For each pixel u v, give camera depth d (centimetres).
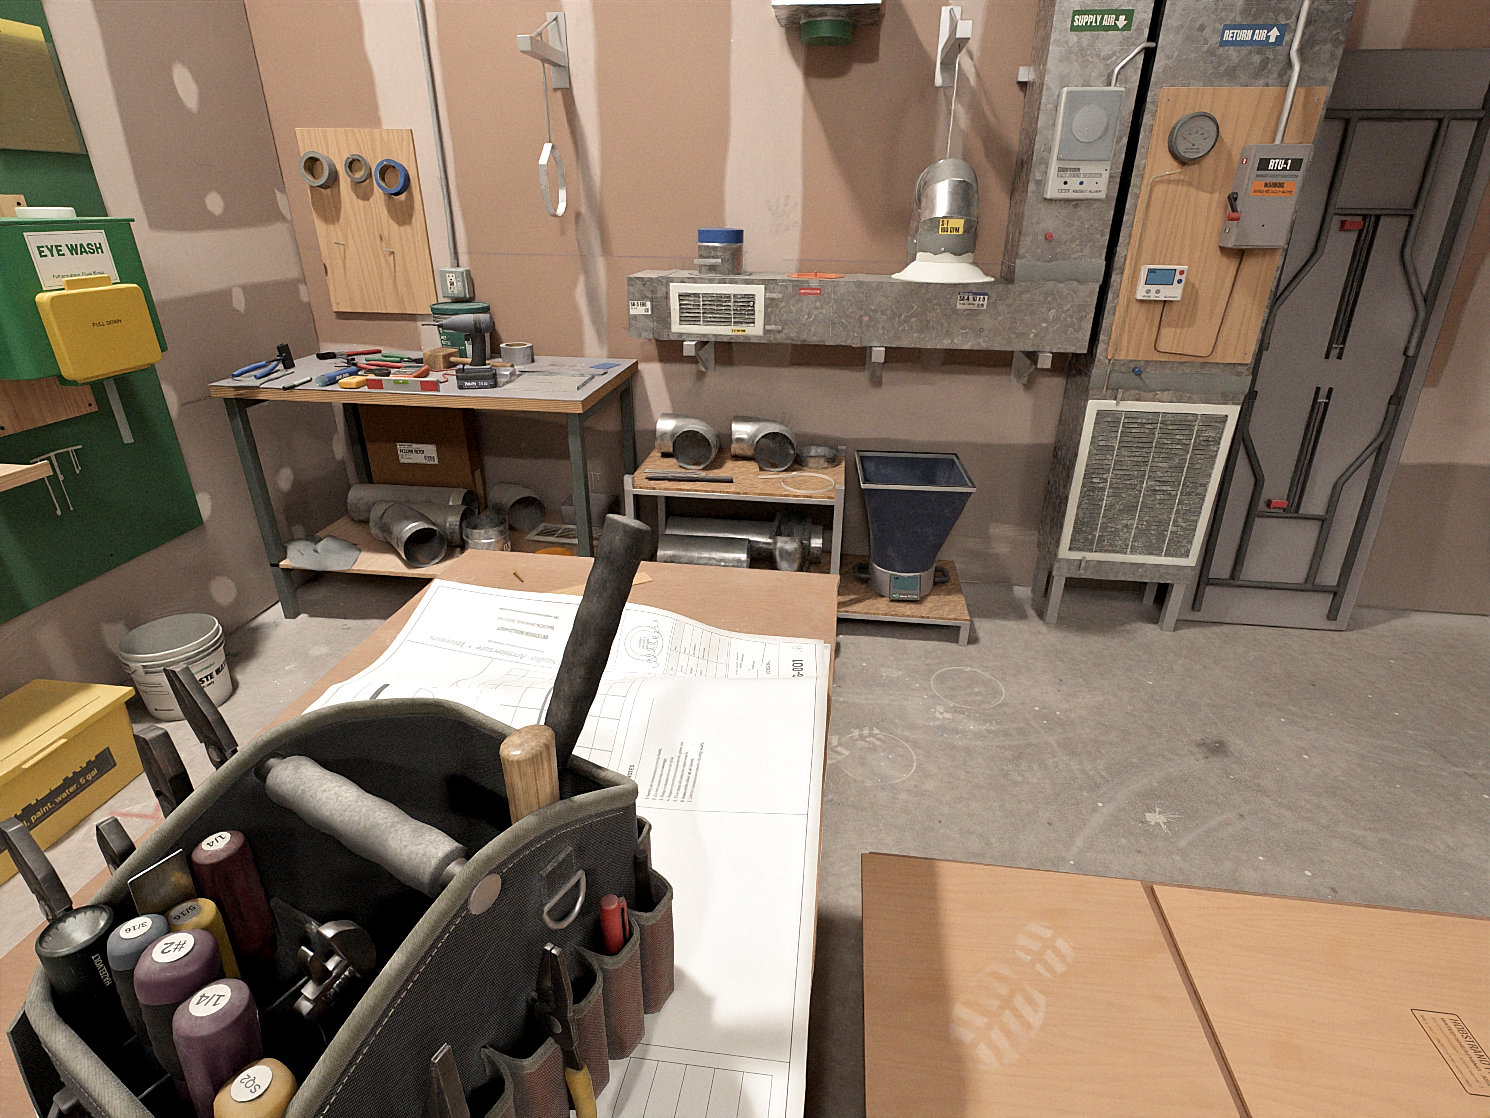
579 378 256.1
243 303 264.3
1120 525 263.0
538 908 45.7
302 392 239.1
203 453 251.7
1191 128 209.3
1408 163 229.4
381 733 56.8
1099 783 205.1
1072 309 238.1
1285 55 204.2
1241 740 222.3
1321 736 224.4
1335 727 228.4
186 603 248.7
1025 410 280.2
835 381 284.5
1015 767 210.5
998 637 273.6
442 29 252.6
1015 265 236.8
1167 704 237.9
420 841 42.0
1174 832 189.3
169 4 229.2
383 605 289.9
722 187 261.9
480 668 104.8
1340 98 226.1
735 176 259.9
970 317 242.8
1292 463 261.7
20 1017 40.2
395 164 266.9
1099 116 210.8
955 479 273.0
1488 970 122.7
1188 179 217.0
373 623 277.6
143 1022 38.4
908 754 215.0
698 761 87.9
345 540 278.3
